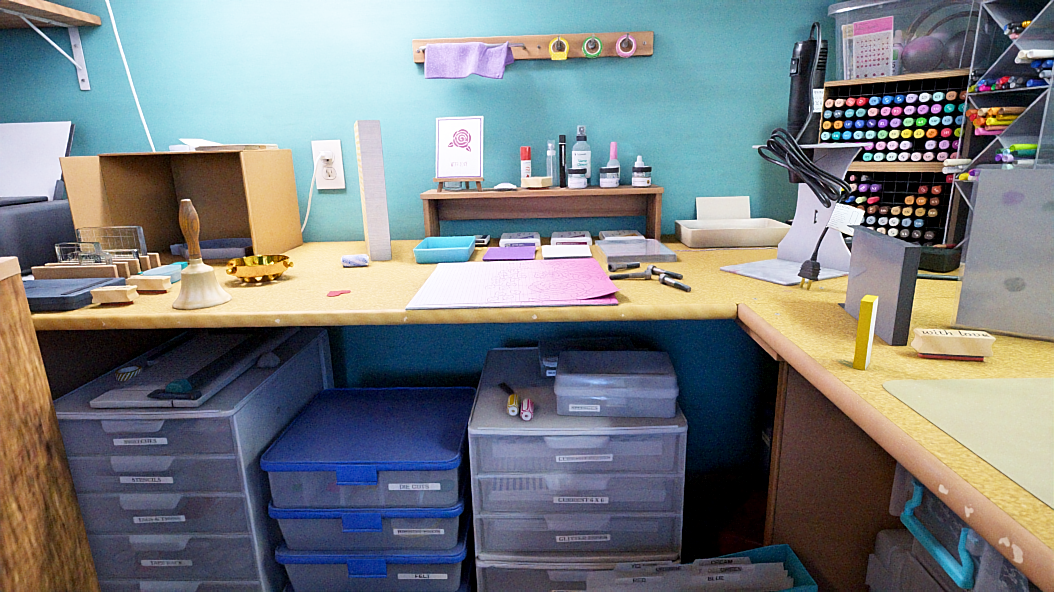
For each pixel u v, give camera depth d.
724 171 1.402
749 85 1.351
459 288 0.934
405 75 1.369
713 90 1.356
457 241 1.302
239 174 1.398
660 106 1.368
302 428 1.122
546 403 1.065
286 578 1.199
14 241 1.122
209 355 1.211
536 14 1.326
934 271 0.976
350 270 1.120
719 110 1.367
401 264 1.164
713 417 1.566
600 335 1.517
